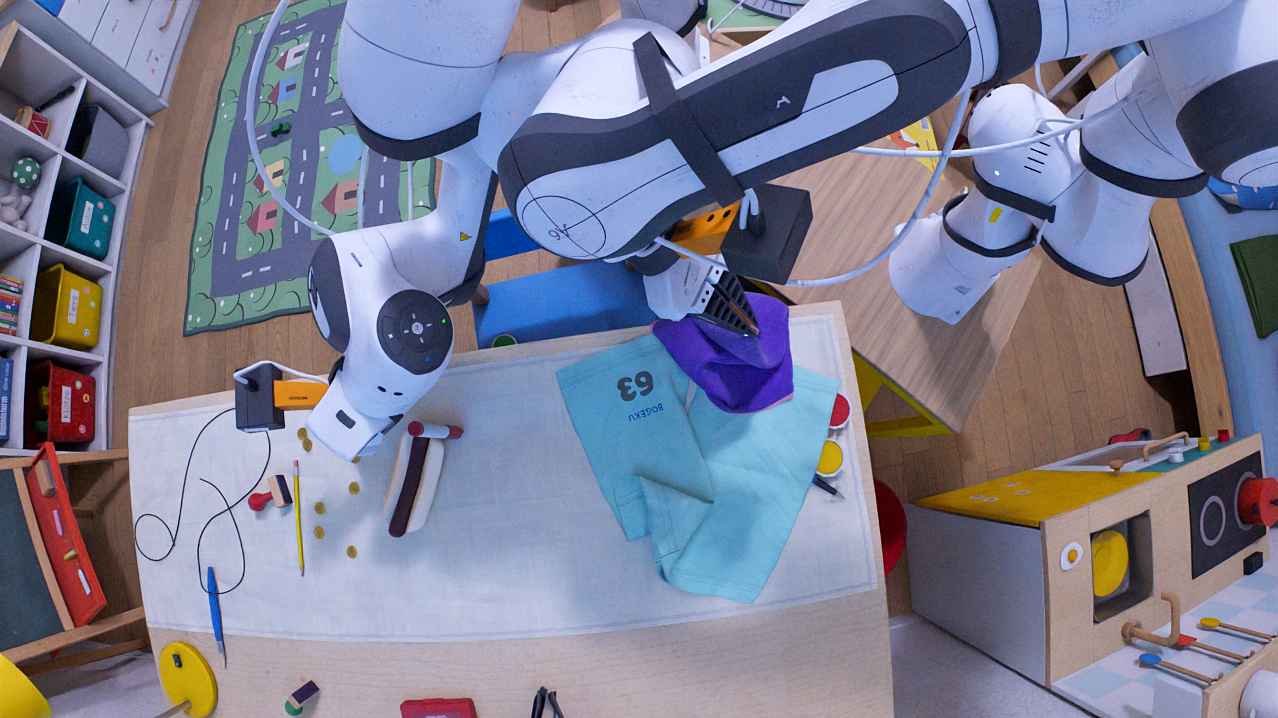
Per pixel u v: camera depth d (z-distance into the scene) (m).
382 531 0.659
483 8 0.253
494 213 0.698
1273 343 0.937
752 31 1.046
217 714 0.611
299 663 0.628
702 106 0.210
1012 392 1.372
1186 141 0.184
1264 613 0.537
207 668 0.616
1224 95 0.144
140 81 1.462
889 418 1.373
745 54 0.199
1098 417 1.347
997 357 0.752
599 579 0.643
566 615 0.637
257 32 1.693
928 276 0.694
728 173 0.233
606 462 0.665
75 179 1.298
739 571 0.638
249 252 1.511
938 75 0.175
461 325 1.449
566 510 0.659
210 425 0.689
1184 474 0.740
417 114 0.295
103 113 1.376
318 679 0.624
